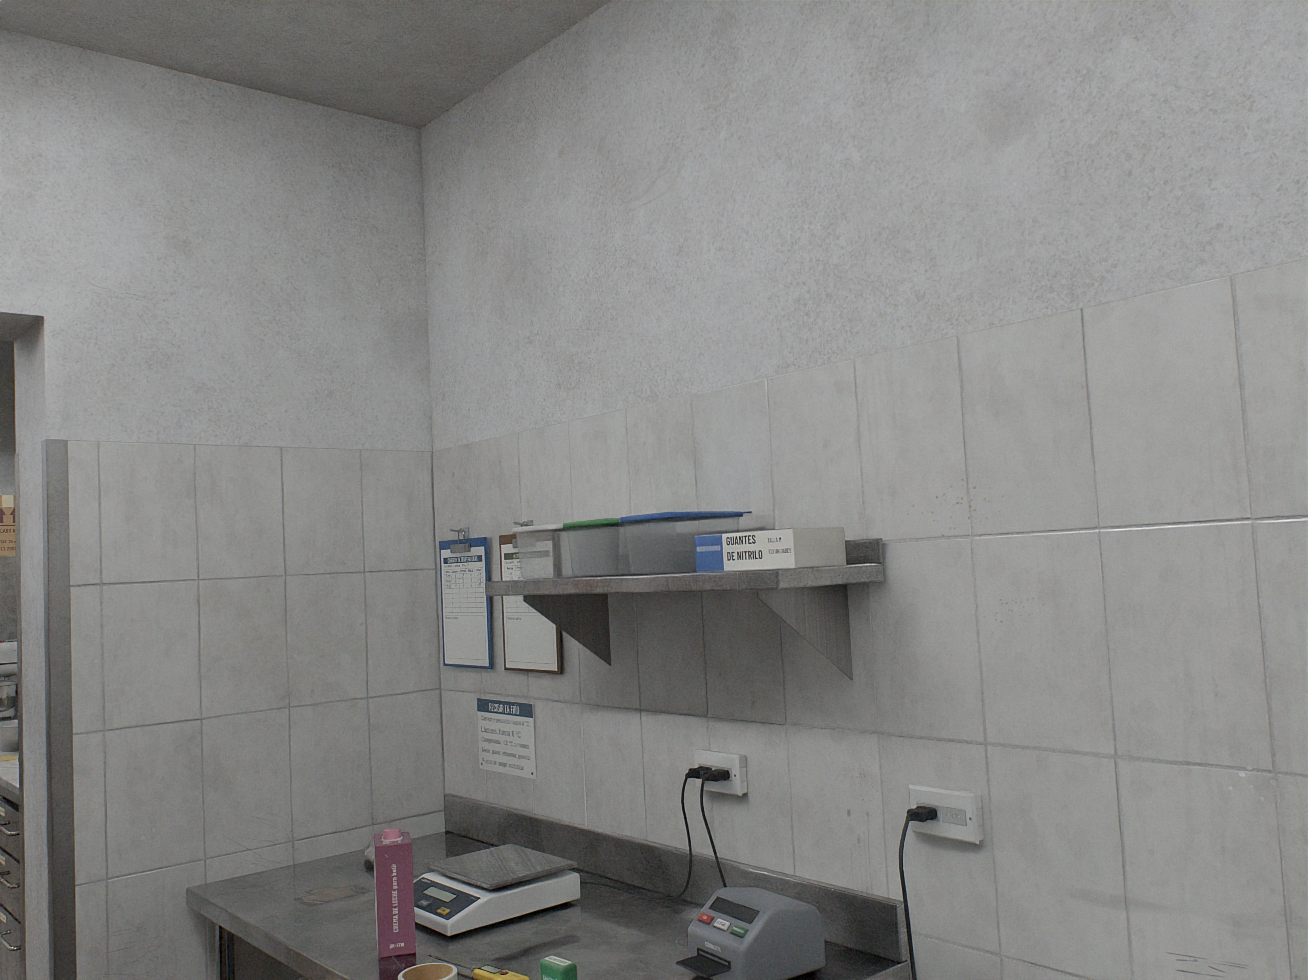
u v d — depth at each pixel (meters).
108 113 2.463
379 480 2.807
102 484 2.389
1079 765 1.545
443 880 2.140
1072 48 1.560
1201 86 1.426
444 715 2.854
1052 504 1.576
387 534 2.809
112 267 2.442
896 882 1.779
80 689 2.329
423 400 2.911
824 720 1.894
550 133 2.516
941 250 1.723
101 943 2.314
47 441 2.325
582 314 2.422
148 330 2.480
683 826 2.162
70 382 2.368
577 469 2.427
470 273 2.774
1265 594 1.362
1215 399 1.408
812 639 1.782
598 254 2.380
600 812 2.360
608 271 2.353
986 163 1.664
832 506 1.882
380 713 2.758
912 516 1.759
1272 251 1.361
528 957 1.849
